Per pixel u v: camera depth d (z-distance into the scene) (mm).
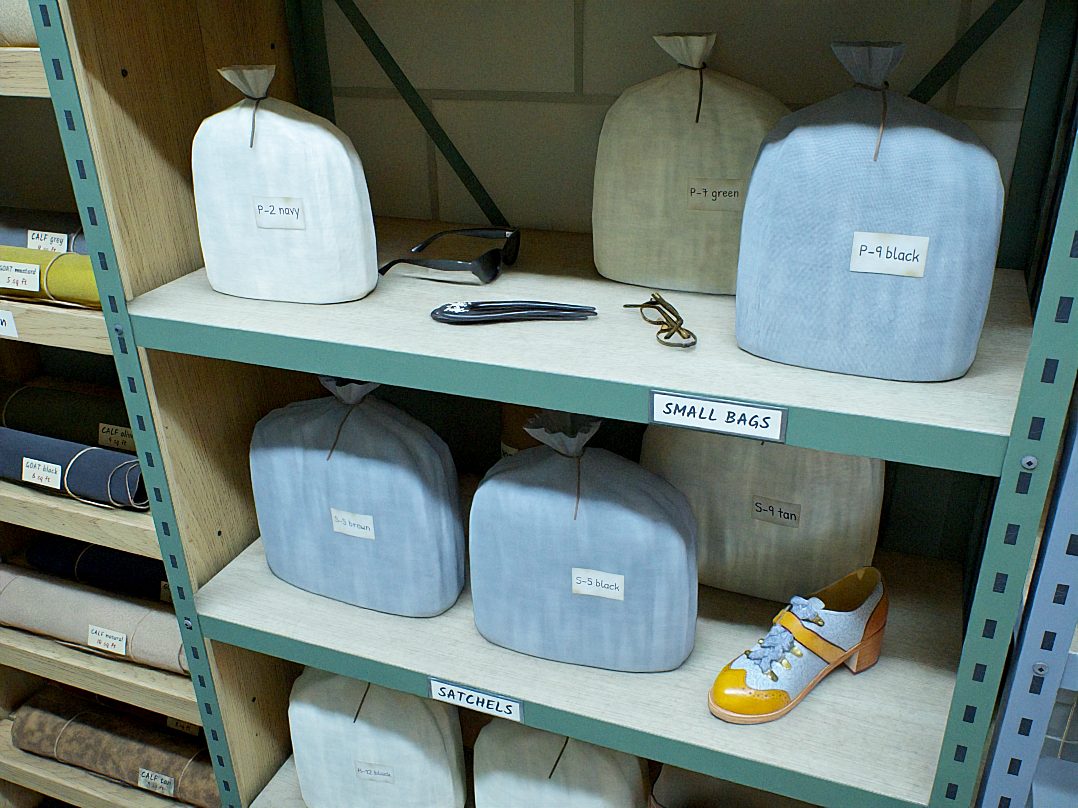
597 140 1269
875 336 856
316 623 1239
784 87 1156
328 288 1075
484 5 1249
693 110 1014
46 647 1607
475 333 997
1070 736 1079
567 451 1078
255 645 1248
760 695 1055
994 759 905
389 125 1373
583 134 1272
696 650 1175
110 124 1075
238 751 1480
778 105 1012
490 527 1110
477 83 1298
